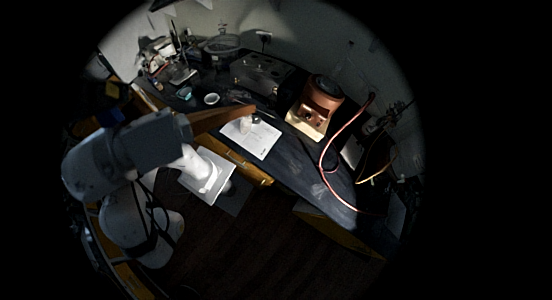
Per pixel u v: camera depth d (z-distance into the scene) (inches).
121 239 3.98
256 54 24.23
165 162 4.72
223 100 25.82
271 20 17.31
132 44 23.76
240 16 19.27
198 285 38.69
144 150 3.97
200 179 18.68
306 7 10.57
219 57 33.45
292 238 46.03
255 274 41.03
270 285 38.50
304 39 17.72
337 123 23.41
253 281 39.74
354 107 22.01
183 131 4.55
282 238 46.35
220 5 17.30
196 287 38.19
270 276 40.29
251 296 36.59
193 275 40.63
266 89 23.14
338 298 29.36
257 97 25.85
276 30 19.27
